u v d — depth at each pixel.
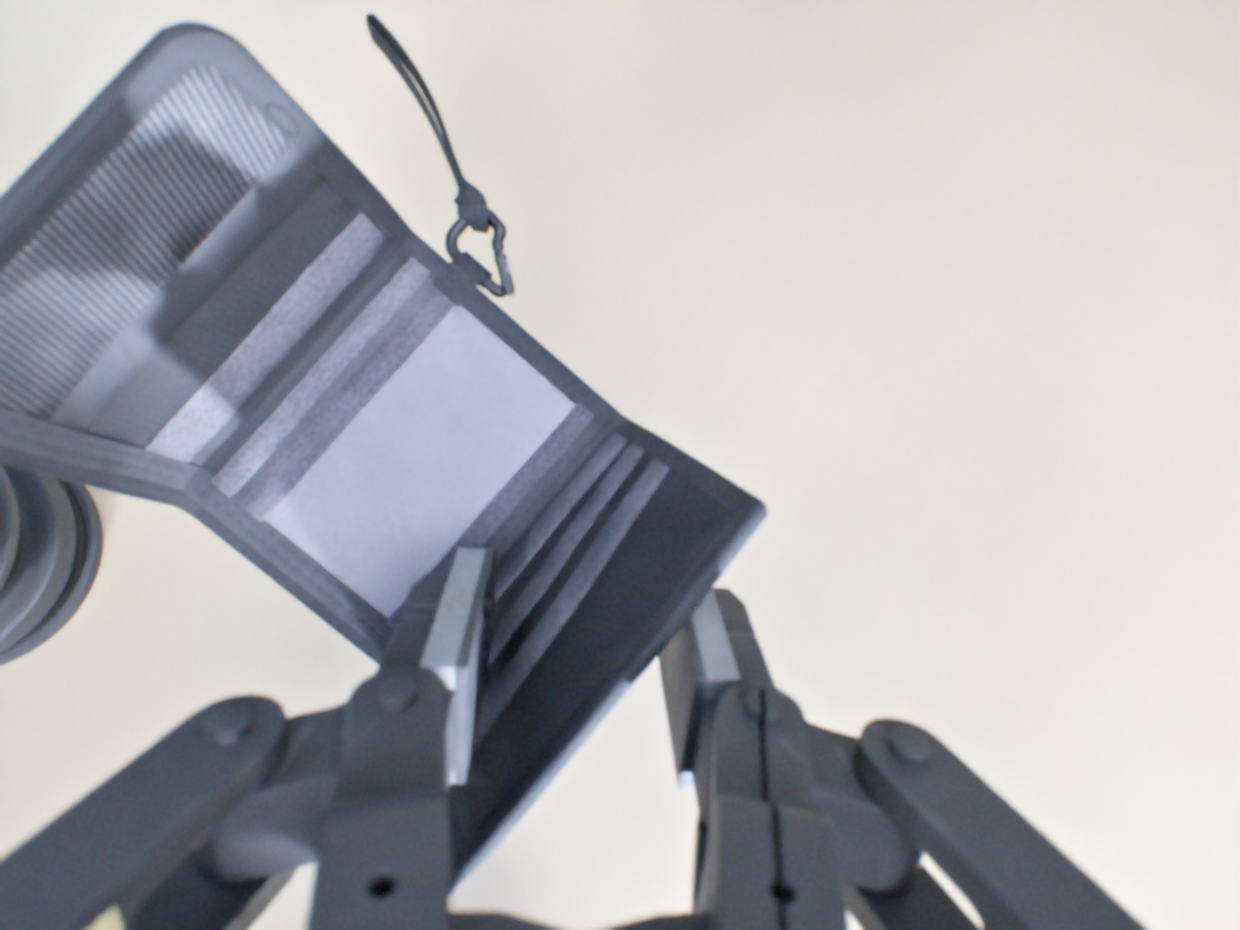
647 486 0.136
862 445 0.346
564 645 0.126
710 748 0.098
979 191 0.388
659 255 0.349
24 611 0.254
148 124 0.103
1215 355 0.391
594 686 0.116
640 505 0.134
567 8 0.369
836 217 0.370
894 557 0.337
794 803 0.083
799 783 0.086
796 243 0.363
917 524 0.343
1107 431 0.370
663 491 0.132
